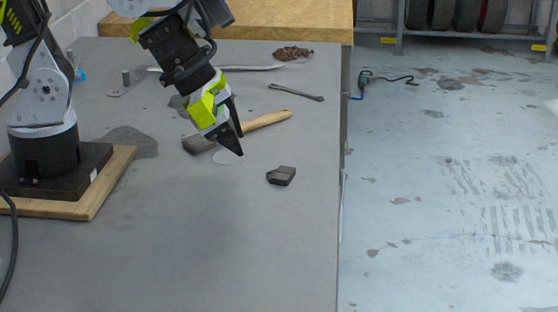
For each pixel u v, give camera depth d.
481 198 2.570
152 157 0.961
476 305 1.988
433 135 3.096
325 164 0.942
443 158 2.882
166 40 0.804
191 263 0.729
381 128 3.165
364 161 2.855
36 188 0.821
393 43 4.406
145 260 0.733
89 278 0.702
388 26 4.587
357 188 2.643
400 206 2.518
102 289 0.685
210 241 0.768
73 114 0.862
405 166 2.814
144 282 0.697
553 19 3.970
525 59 4.143
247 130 1.033
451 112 3.347
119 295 0.677
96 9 1.625
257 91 1.198
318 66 1.323
